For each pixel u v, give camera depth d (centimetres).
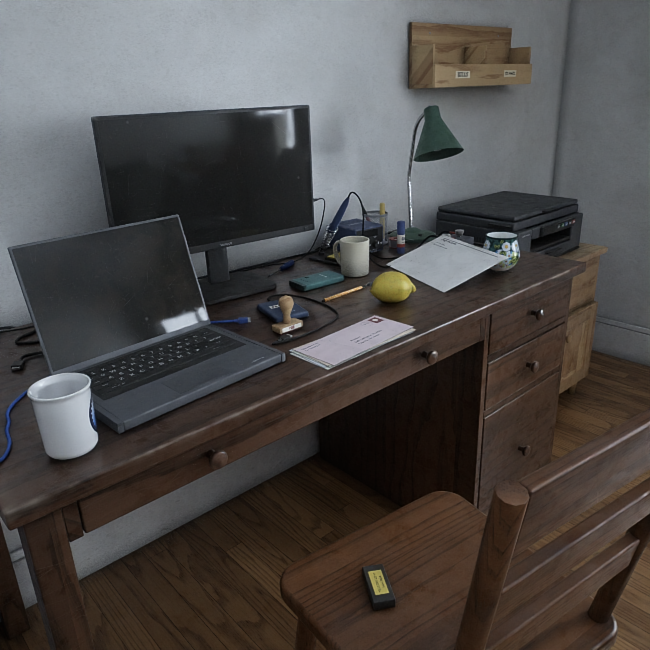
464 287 149.2
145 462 85.6
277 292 150.5
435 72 192.0
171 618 149.1
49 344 104.4
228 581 159.7
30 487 78.7
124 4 134.8
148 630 146.0
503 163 250.2
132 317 114.9
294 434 203.8
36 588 84.6
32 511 76.1
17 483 79.6
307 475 202.2
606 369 267.9
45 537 80.9
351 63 182.7
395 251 183.5
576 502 60.4
